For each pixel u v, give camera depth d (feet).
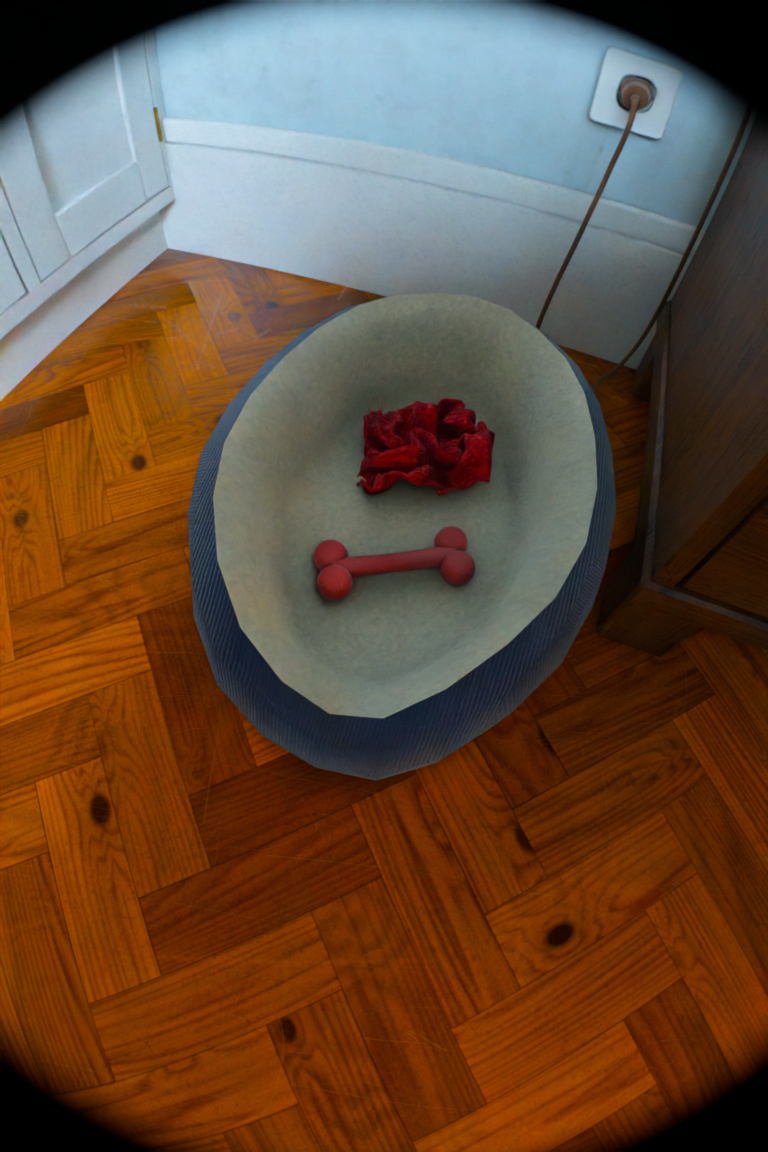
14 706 1.510
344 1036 1.176
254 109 2.063
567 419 1.601
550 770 1.527
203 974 1.221
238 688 1.291
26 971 1.176
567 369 1.670
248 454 1.454
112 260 2.419
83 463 1.976
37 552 1.773
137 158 2.140
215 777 1.460
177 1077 1.098
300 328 2.446
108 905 1.278
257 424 1.498
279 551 1.622
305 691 1.303
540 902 1.353
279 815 1.423
